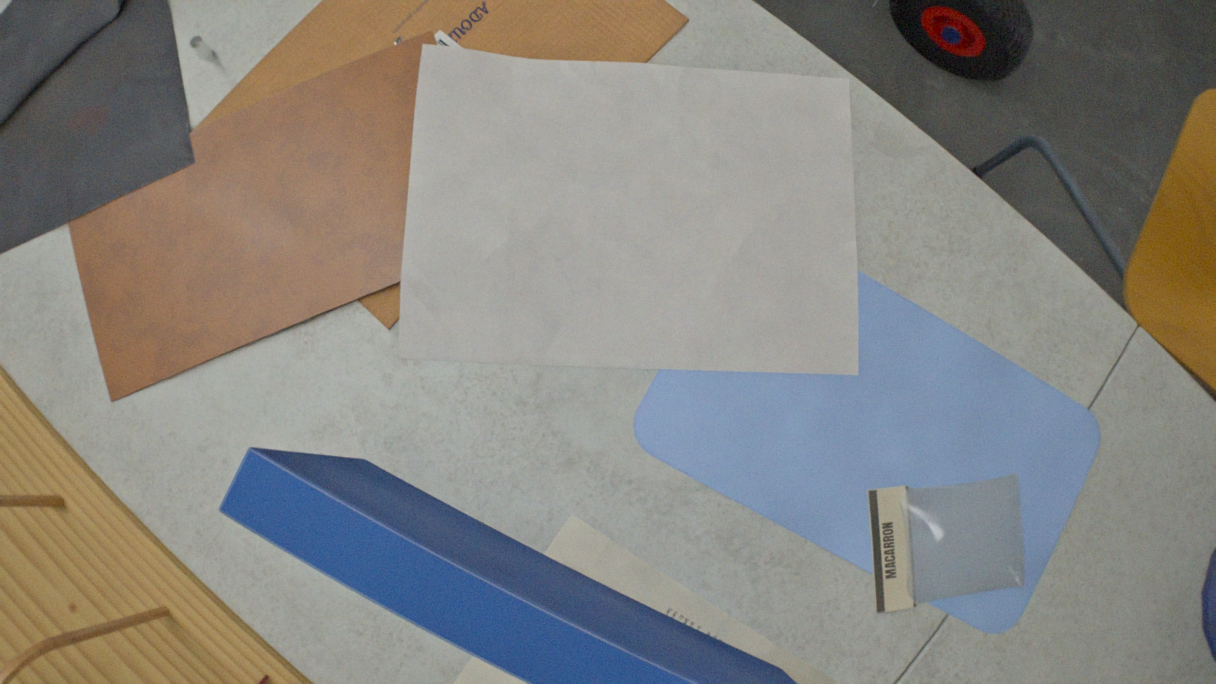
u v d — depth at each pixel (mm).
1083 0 1643
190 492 587
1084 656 581
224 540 583
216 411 595
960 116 1595
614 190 621
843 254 616
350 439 595
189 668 554
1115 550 593
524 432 598
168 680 552
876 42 1612
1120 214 1577
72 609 557
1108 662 581
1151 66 1627
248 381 599
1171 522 596
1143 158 1595
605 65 630
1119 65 1624
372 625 578
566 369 604
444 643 577
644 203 620
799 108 633
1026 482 597
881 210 624
